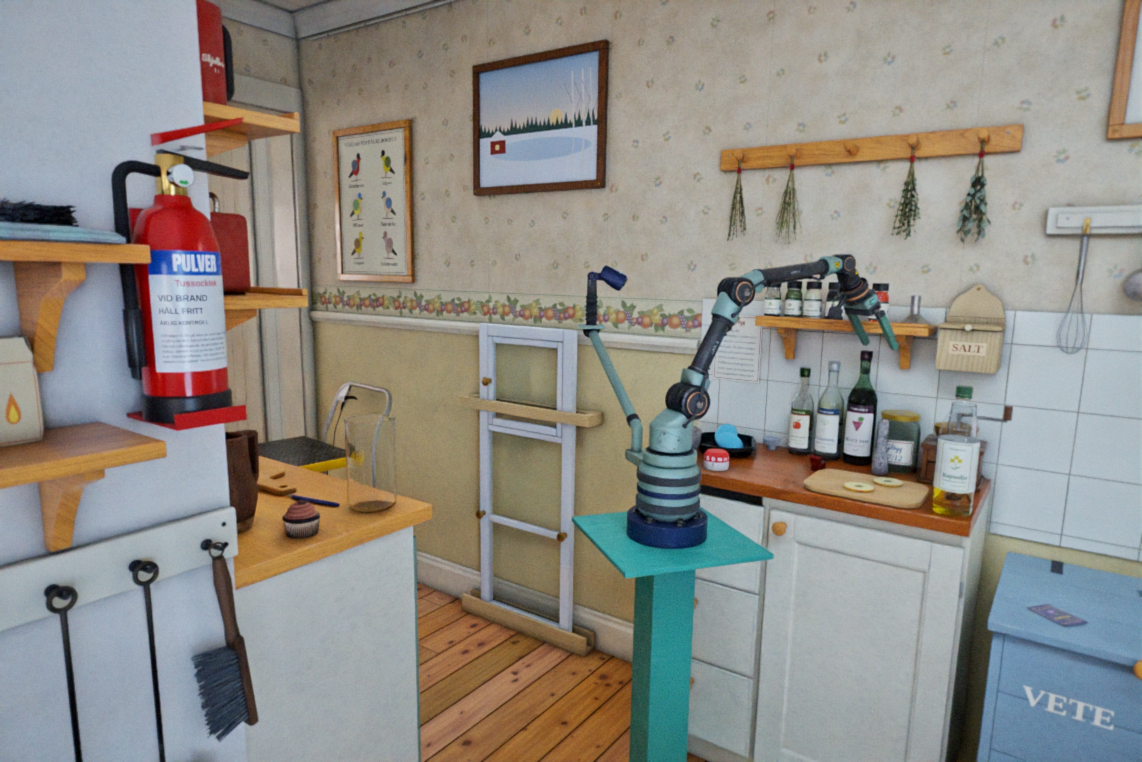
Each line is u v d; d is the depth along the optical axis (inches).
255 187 136.81
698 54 83.37
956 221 70.54
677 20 84.29
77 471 29.49
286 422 136.90
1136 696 50.91
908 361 73.40
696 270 87.02
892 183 73.38
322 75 121.60
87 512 36.00
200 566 40.43
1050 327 66.98
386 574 55.49
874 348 76.15
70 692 34.59
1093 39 62.73
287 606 48.49
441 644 103.32
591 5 90.54
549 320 100.76
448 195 108.66
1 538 33.16
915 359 73.99
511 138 99.87
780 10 77.48
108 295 35.69
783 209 76.97
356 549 52.80
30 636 34.56
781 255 80.86
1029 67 65.60
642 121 88.57
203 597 41.50
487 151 102.62
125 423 37.00
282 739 49.34
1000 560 72.18
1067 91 64.24
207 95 45.71
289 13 119.68
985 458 71.48
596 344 73.07
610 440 97.47
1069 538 68.28
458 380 112.51
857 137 74.71
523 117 98.23
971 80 68.30
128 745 38.94
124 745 38.76
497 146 101.46
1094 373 65.51
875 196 74.46
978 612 73.96
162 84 36.65
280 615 48.12
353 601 53.11
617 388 67.65
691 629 62.00
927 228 72.08
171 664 40.39
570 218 96.52
